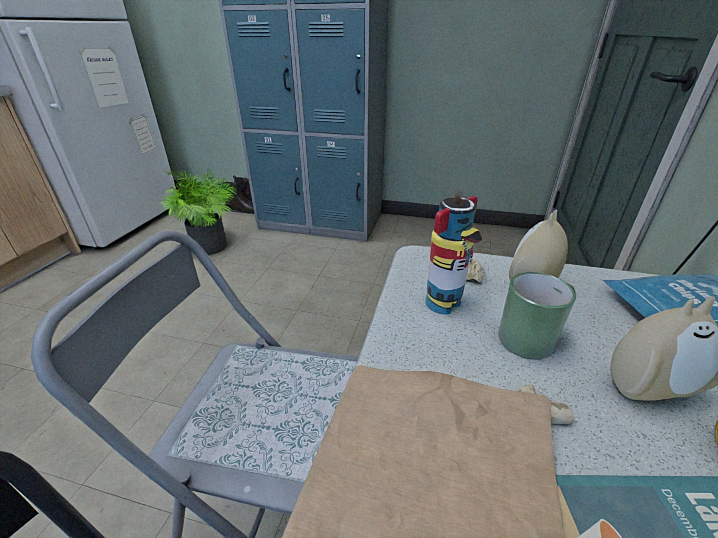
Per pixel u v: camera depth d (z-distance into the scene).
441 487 0.371
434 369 0.506
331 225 2.335
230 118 2.621
